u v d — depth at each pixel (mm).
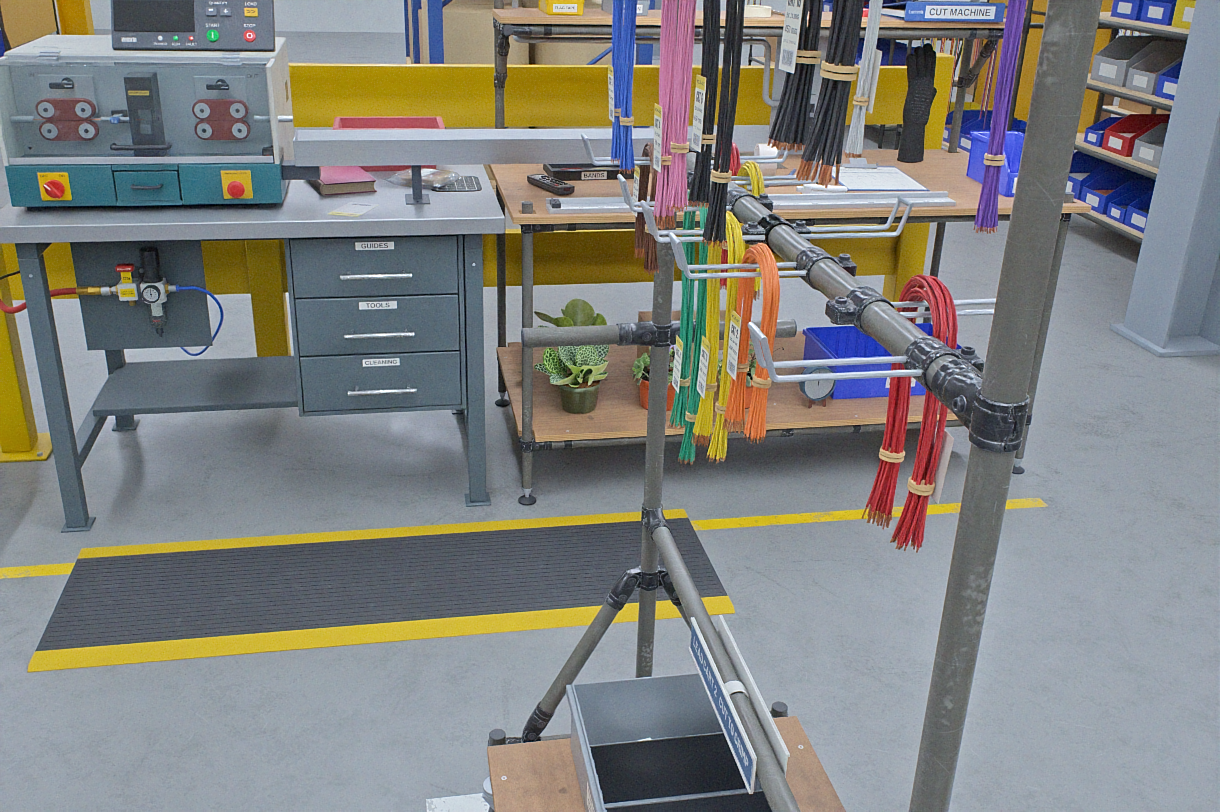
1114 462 3430
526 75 3518
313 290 2761
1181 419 3740
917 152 3457
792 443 3492
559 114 3583
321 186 2870
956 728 820
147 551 2802
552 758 1846
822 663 2472
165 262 2820
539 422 3091
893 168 3361
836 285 967
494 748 1864
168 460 3276
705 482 3238
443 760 2161
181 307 2871
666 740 1722
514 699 2332
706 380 1230
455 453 3366
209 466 3248
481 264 2821
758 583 2759
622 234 3776
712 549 2900
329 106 3459
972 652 795
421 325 2845
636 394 3287
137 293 2774
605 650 2494
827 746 2227
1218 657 2534
